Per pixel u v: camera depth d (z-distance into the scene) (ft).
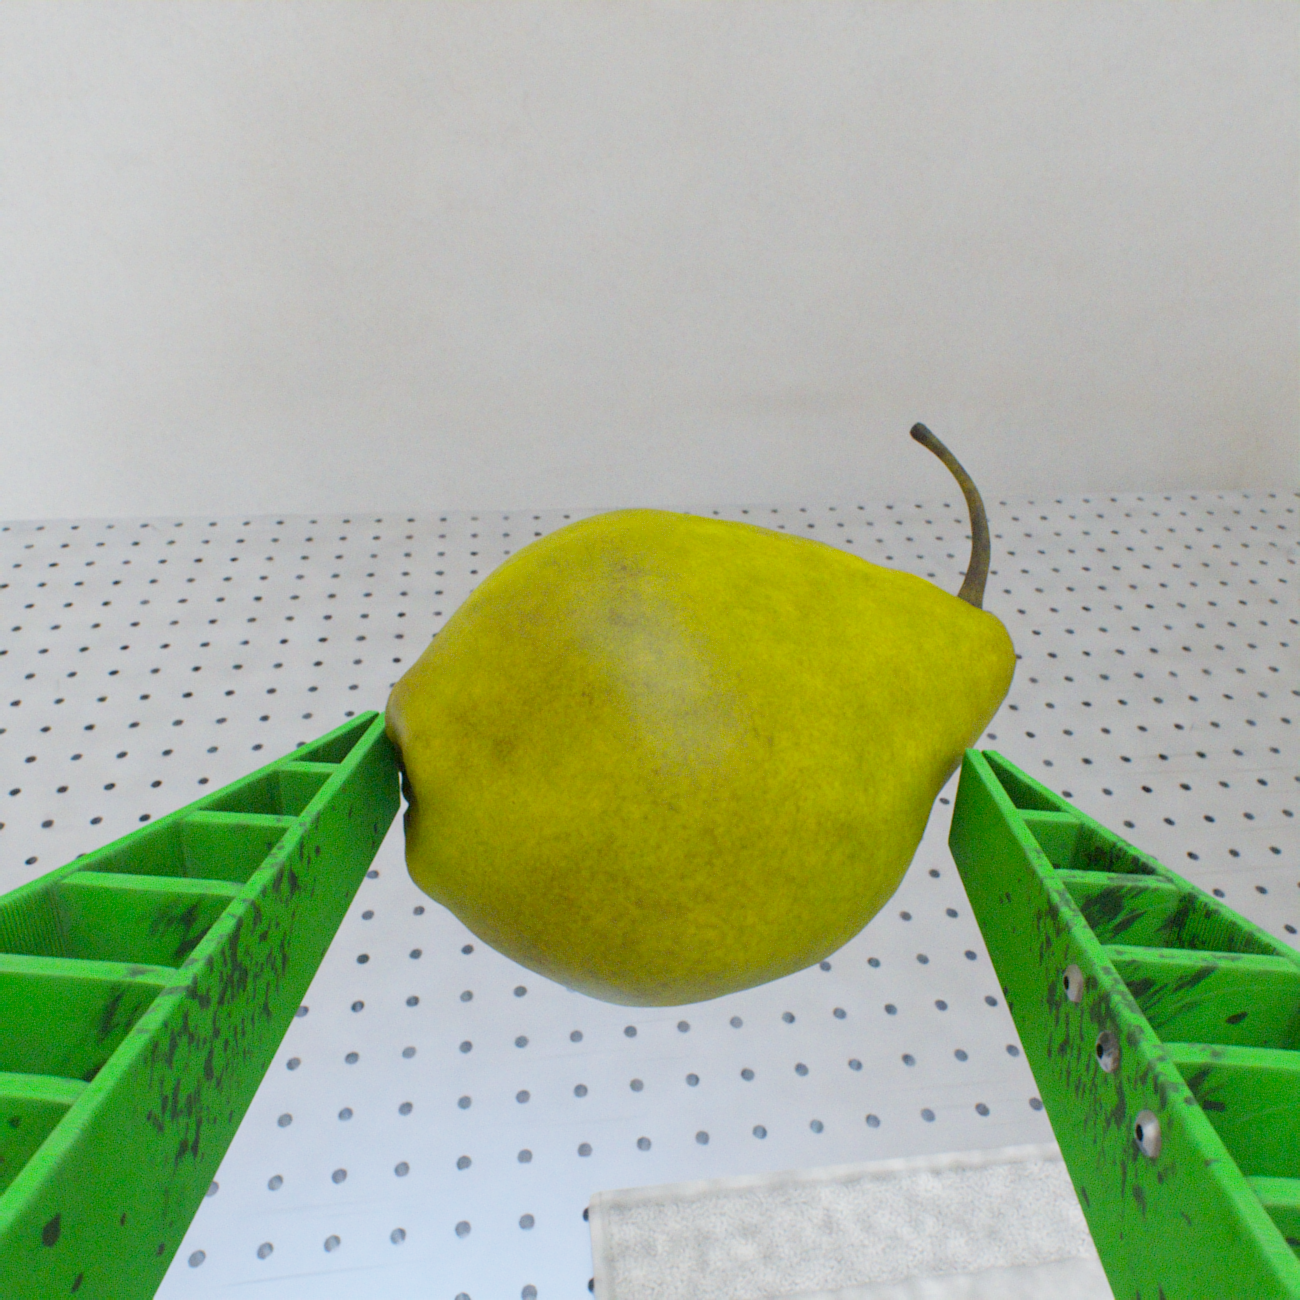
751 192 3.157
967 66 3.001
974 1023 1.547
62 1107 0.235
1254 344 3.706
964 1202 1.329
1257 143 3.247
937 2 2.886
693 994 0.392
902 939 1.659
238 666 2.134
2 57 2.721
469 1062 1.462
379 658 2.164
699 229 3.209
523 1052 1.477
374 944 1.609
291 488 3.618
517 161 3.022
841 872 0.382
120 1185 0.243
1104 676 2.230
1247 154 3.265
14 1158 0.243
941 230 3.304
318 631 2.228
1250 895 1.763
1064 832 0.384
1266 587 2.527
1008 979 0.369
